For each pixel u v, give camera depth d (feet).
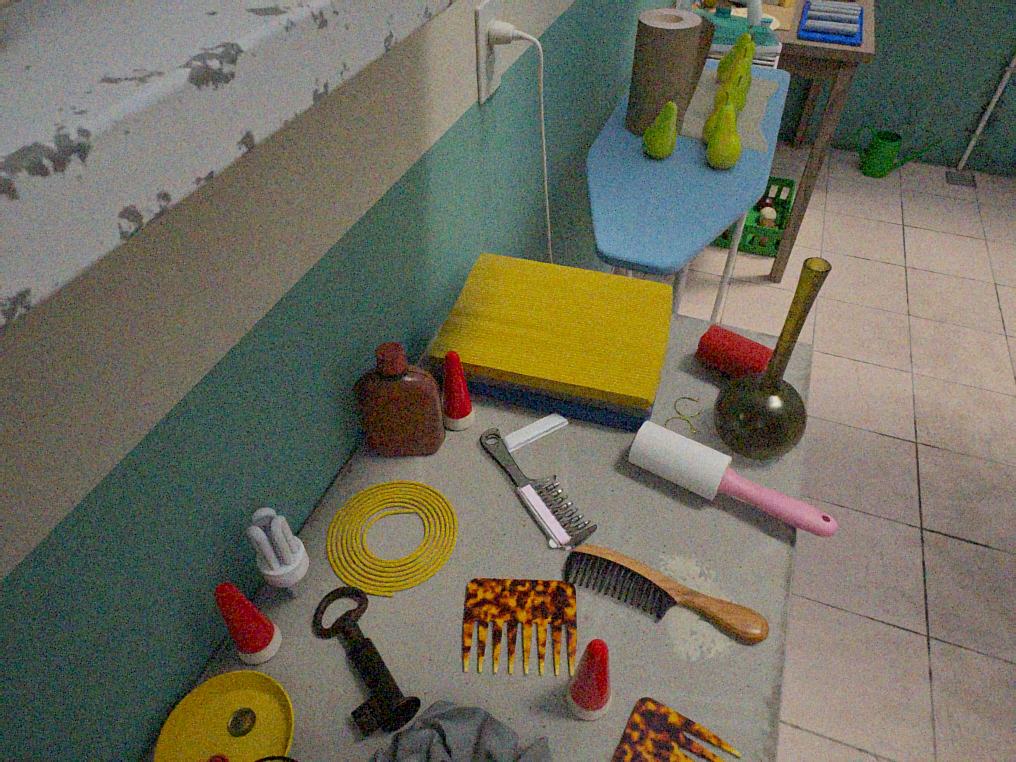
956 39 8.835
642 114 4.239
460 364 2.444
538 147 3.837
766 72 5.098
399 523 2.337
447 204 2.832
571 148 4.546
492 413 2.698
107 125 0.328
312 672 1.978
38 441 1.290
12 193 0.293
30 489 1.300
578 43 4.070
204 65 0.377
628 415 2.604
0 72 0.363
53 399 1.297
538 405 2.686
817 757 4.352
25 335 1.211
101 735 1.660
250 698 1.914
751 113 4.585
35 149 0.302
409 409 2.345
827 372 6.845
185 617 1.858
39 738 1.477
